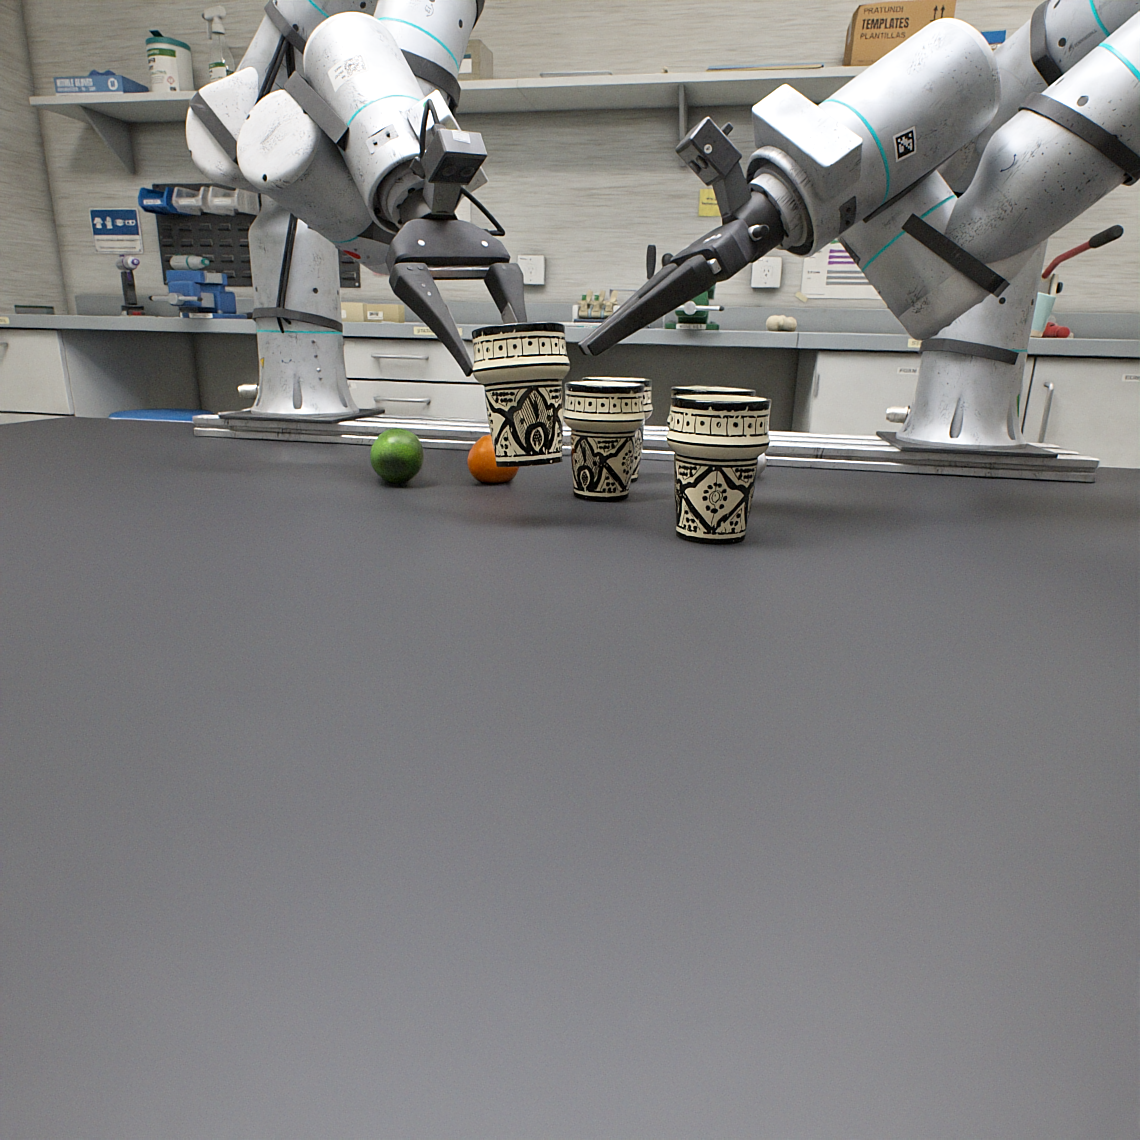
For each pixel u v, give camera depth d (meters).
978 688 0.378
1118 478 1.015
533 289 2.554
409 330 2.001
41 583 0.496
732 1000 0.196
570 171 2.432
